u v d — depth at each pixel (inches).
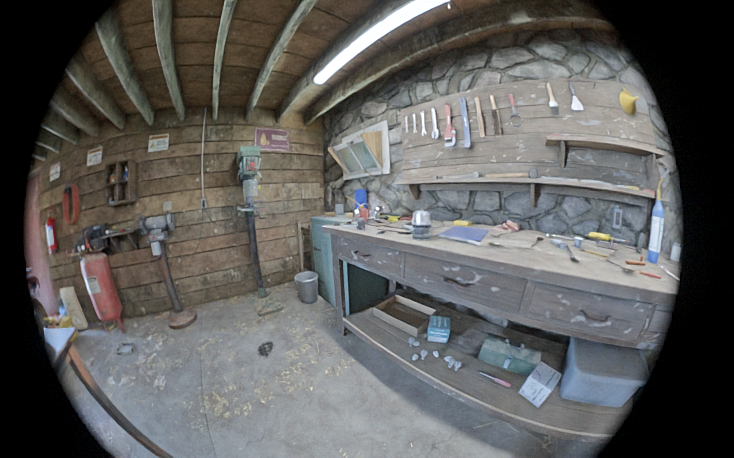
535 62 20.54
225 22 17.79
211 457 11.68
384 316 50.81
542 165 27.90
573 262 13.42
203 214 65.88
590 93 11.60
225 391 29.49
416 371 32.88
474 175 38.31
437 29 28.68
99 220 31.11
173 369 29.56
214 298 71.09
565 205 25.42
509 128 32.18
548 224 29.38
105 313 25.36
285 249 92.85
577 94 14.82
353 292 64.42
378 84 62.09
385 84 60.61
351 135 78.45
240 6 18.25
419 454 17.53
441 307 54.36
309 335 55.57
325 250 71.22
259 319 62.42
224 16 16.06
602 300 8.02
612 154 11.90
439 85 44.41
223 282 73.83
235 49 32.85
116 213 37.75
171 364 30.91
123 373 17.07
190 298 63.40
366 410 29.38
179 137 53.18
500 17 15.83
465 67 36.18
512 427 15.62
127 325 36.31
